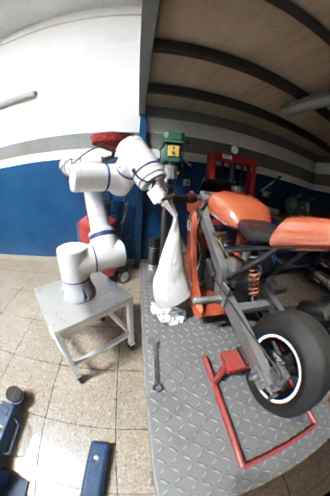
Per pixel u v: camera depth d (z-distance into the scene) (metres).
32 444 0.314
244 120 1.633
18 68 1.107
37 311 1.300
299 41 0.248
